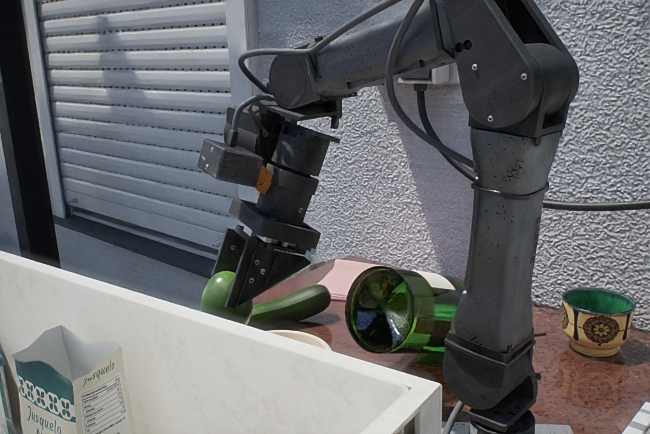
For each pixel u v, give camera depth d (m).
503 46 0.481
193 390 0.538
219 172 0.643
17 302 0.684
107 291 0.582
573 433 0.688
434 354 0.906
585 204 0.936
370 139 1.236
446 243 1.170
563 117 0.528
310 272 1.242
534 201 0.535
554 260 1.035
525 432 0.583
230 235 0.734
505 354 0.558
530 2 0.536
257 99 0.686
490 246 0.545
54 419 0.528
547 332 0.959
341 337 0.967
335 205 1.339
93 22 1.782
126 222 1.909
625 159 0.925
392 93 0.582
